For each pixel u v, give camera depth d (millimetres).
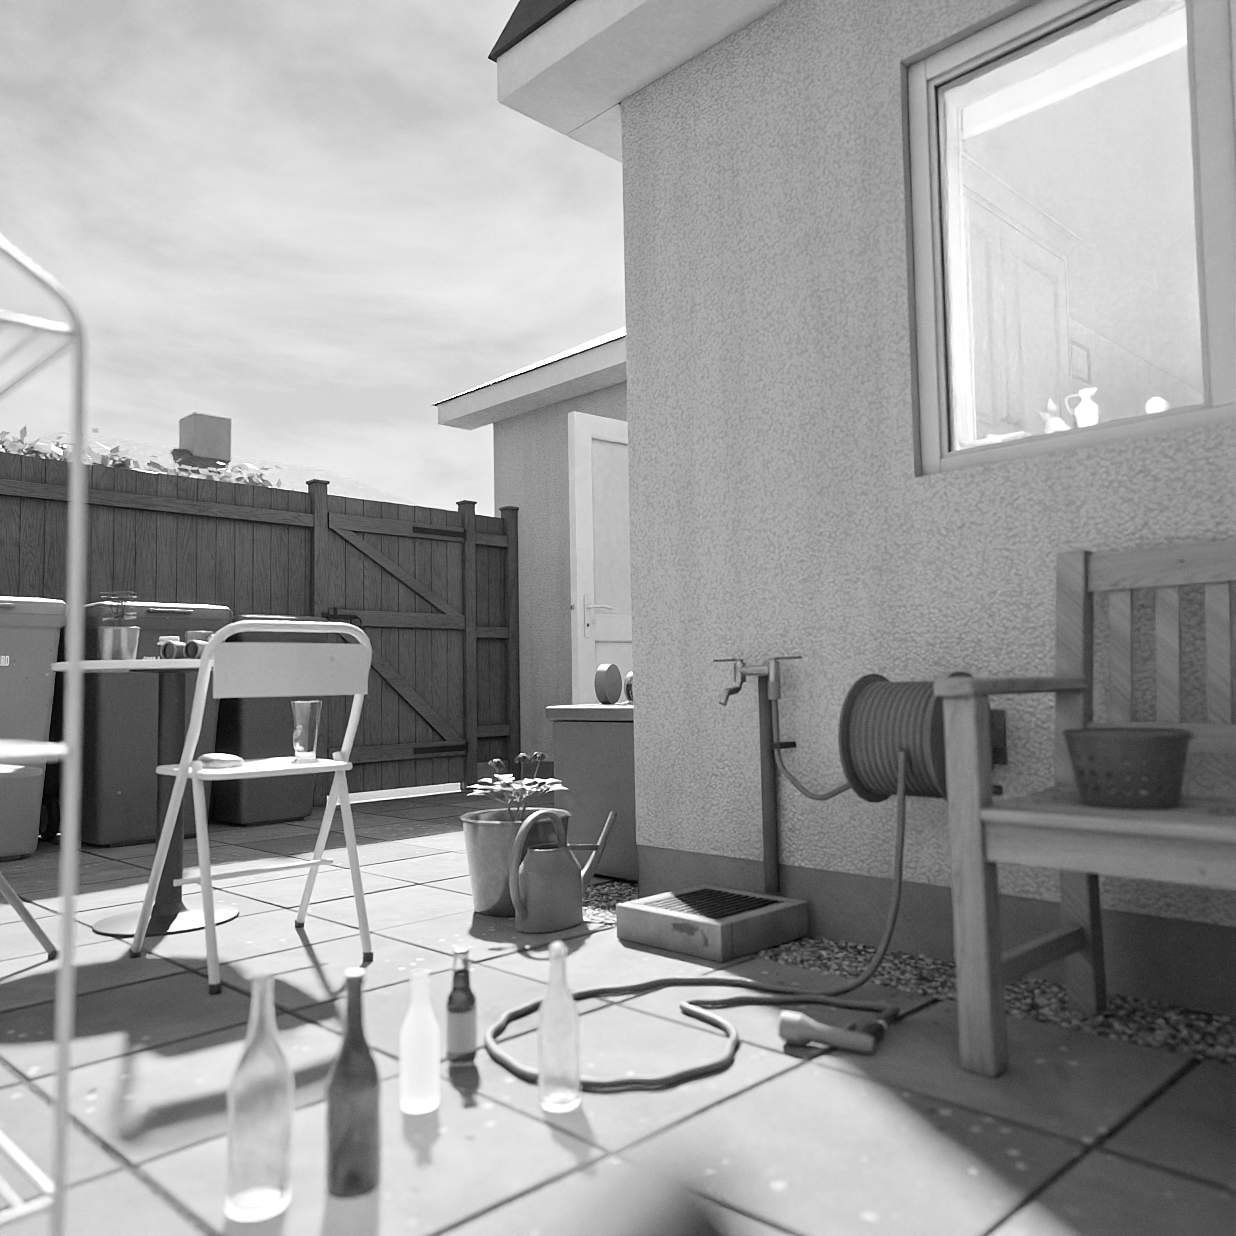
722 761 2805
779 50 2762
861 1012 1960
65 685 4510
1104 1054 1731
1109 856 1527
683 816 2898
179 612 4400
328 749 5708
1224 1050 1755
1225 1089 1584
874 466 2504
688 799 2887
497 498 6944
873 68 2553
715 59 2923
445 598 6355
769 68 2784
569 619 6380
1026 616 2224
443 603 6316
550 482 6558
